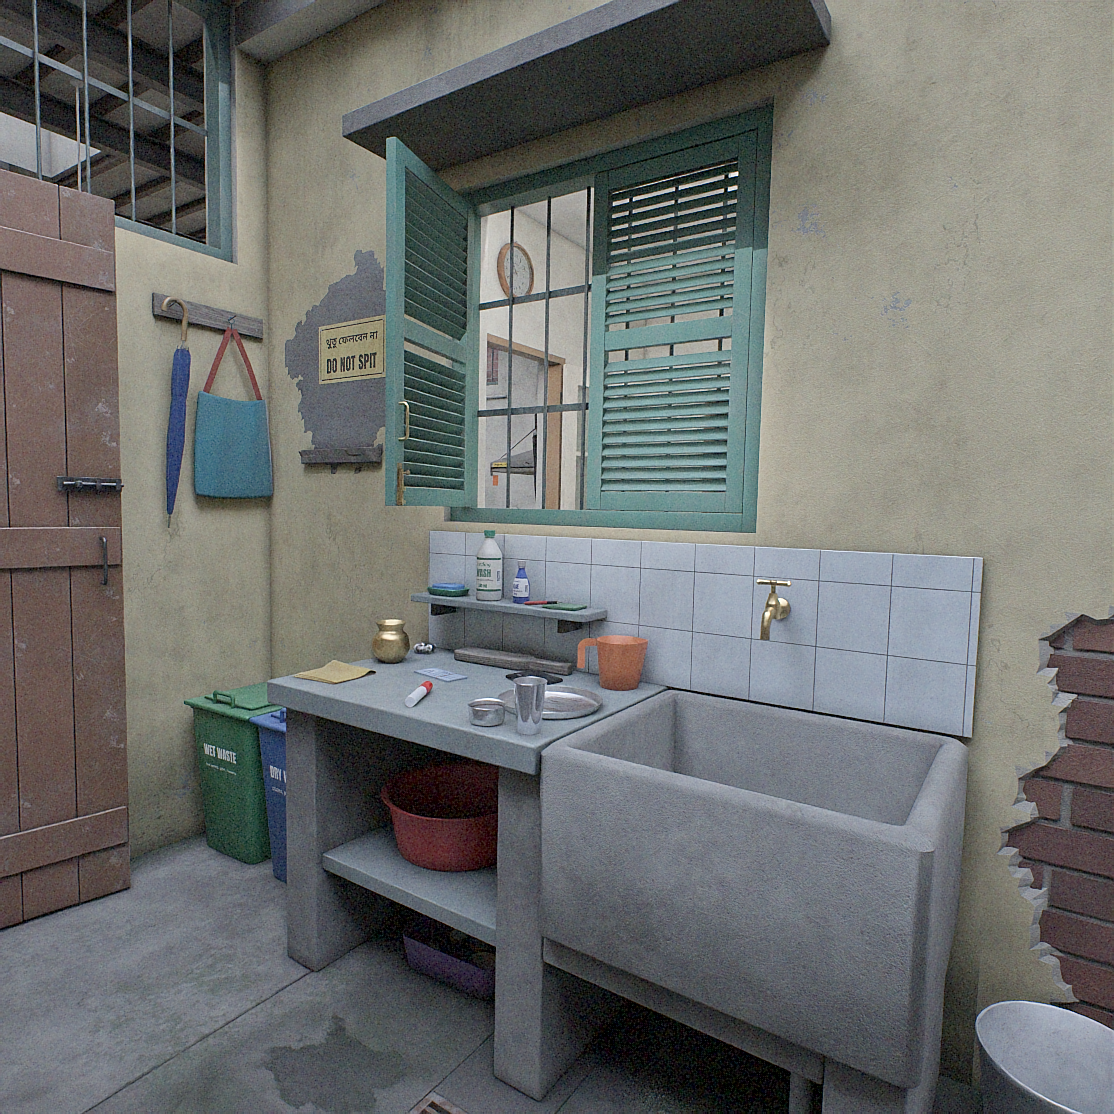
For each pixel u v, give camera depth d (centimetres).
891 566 155.1
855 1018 107.2
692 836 120.4
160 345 241.0
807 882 110.2
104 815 216.0
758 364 173.5
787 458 167.8
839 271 159.5
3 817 199.3
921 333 151.1
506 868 148.5
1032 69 138.4
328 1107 144.7
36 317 197.2
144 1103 144.9
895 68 151.4
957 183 146.2
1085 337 135.9
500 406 600.5
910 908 102.3
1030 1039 139.3
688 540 182.6
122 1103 144.8
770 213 167.2
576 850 133.7
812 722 161.1
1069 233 136.5
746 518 177.0
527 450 587.4
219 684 265.6
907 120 150.6
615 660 179.7
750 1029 120.7
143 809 245.4
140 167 461.8
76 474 206.3
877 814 154.1
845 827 107.2
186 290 247.1
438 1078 152.8
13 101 361.0
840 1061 108.8
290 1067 154.9
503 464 531.2
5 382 193.4
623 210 192.0
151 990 178.4
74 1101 145.2
